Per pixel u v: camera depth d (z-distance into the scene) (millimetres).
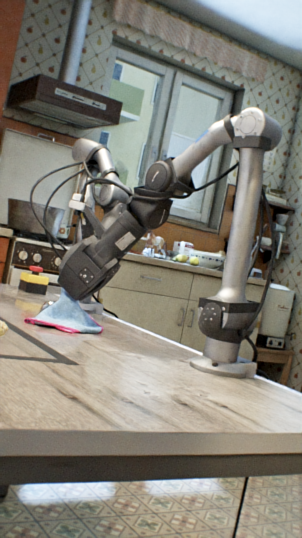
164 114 4179
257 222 4610
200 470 717
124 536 1927
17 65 3515
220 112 4445
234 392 967
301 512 2426
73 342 1134
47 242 3358
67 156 3698
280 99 4585
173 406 794
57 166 3670
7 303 1505
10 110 3529
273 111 4564
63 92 3196
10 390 710
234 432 724
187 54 4106
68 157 3702
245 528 2169
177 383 949
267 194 4421
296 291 4408
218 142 1192
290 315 4420
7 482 591
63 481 623
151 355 1165
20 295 1745
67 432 607
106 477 650
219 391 951
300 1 3489
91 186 1712
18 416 618
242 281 1123
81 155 1712
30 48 3541
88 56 3737
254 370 1131
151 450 663
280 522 2284
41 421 617
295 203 4551
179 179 1242
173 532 2026
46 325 1261
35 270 1891
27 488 2144
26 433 584
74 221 3825
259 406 898
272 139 1129
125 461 660
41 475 609
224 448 718
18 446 581
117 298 3395
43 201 3644
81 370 902
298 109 4673
